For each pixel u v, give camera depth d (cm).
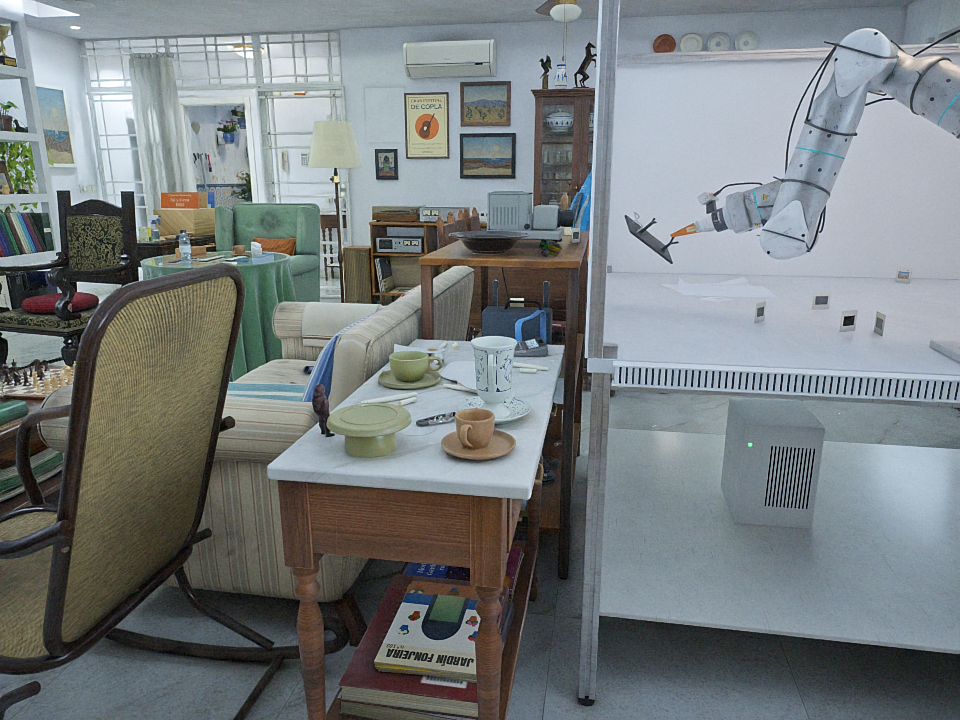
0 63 512.7
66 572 114.0
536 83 604.3
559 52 594.5
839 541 186.8
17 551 107.5
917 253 240.0
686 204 248.9
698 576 170.5
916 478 225.7
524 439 117.8
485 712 115.9
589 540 148.5
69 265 414.6
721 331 160.5
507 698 137.6
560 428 276.2
